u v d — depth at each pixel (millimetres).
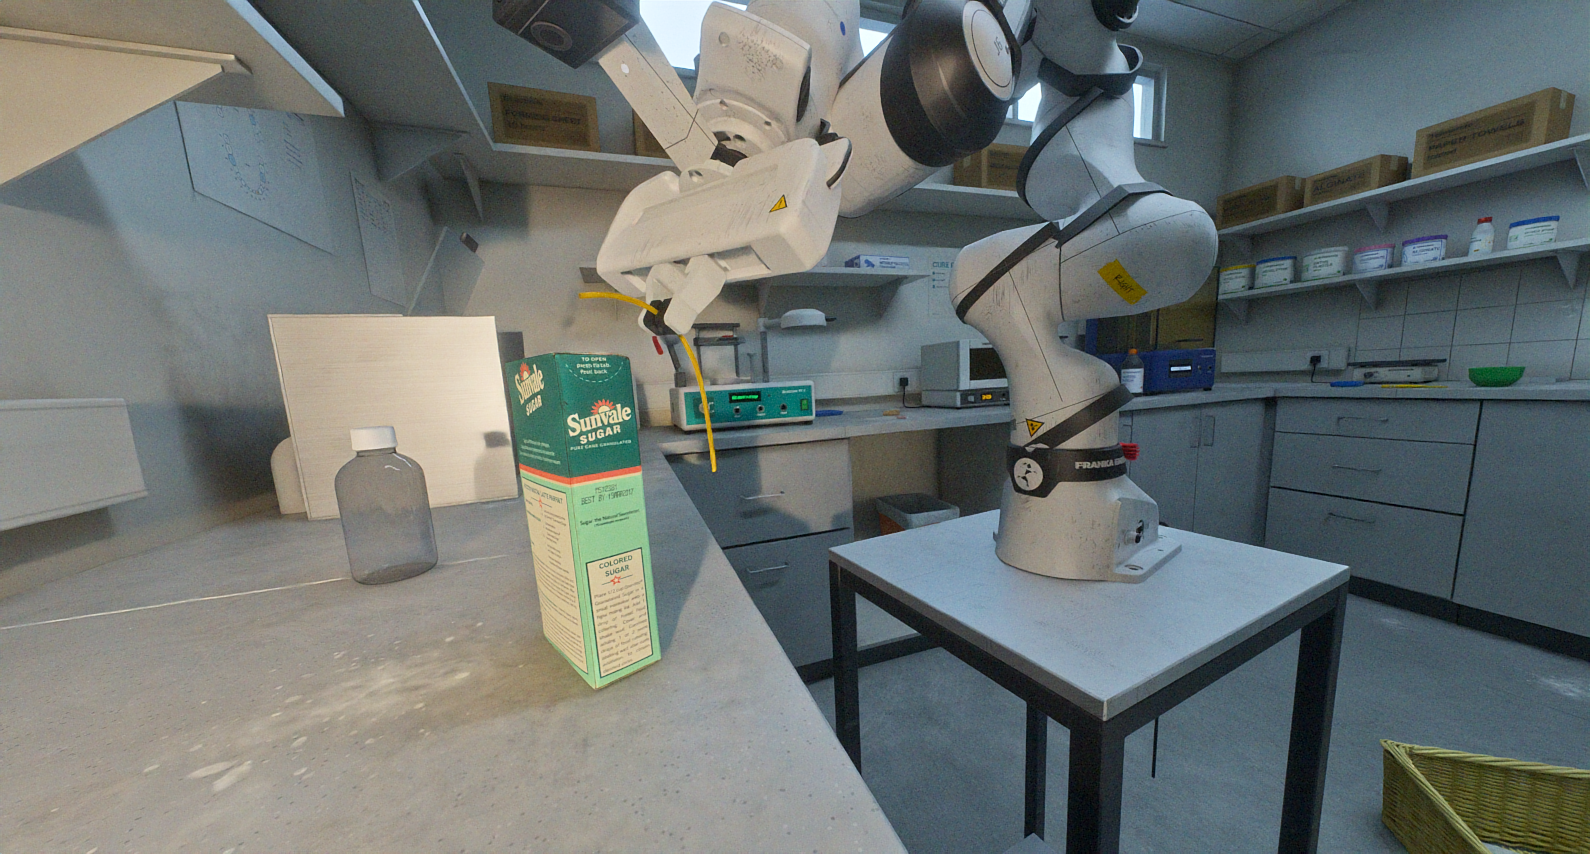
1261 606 453
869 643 1743
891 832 171
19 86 442
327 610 377
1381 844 1059
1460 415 1780
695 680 264
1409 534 1926
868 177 395
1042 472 540
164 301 632
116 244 577
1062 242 504
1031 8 418
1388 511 1974
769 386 1632
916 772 1314
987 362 2188
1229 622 429
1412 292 2243
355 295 1102
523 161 1543
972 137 344
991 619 455
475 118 1254
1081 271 496
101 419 498
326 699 264
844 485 1608
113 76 460
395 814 188
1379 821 1110
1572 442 1575
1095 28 550
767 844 168
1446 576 1848
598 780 200
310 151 983
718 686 257
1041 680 382
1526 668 1604
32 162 450
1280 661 1707
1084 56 562
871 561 612
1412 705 1465
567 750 217
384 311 1233
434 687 270
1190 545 610
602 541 252
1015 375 560
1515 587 1704
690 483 1439
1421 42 2156
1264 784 1222
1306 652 548
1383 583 2021
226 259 741
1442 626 1868
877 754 1383
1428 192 2166
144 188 620
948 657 1834
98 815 195
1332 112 2437
